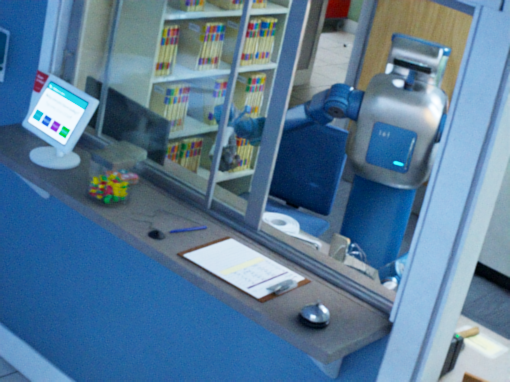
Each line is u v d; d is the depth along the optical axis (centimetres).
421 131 395.3
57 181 319.4
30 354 390.4
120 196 313.8
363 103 399.8
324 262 303.4
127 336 351.1
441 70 411.0
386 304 283.7
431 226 261.3
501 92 242.8
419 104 394.0
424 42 409.8
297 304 275.4
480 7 242.3
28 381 392.9
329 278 292.0
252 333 311.5
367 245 442.4
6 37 366.9
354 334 266.0
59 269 370.2
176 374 337.8
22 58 364.2
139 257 339.7
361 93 404.6
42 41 352.8
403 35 413.7
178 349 334.9
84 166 335.1
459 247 258.2
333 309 276.8
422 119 394.1
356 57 654.8
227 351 320.0
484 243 560.9
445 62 410.2
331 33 1083.7
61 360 379.6
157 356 342.5
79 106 323.1
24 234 381.1
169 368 339.6
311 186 485.3
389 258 442.7
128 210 309.9
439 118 394.9
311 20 843.9
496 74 241.3
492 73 242.0
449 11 598.5
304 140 482.8
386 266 344.3
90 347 366.2
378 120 398.4
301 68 860.8
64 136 322.4
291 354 302.5
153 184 332.6
